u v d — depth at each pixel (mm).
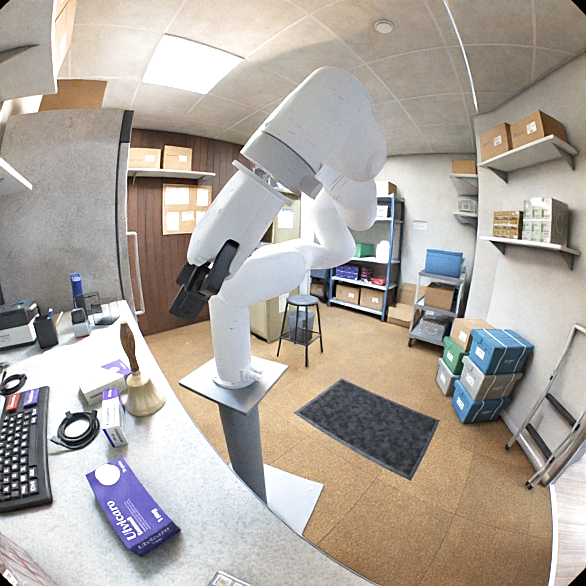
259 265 433
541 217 776
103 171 738
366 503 798
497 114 1088
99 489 138
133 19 458
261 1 555
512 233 1115
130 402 311
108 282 873
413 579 345
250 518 174
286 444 1216
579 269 613
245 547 138
